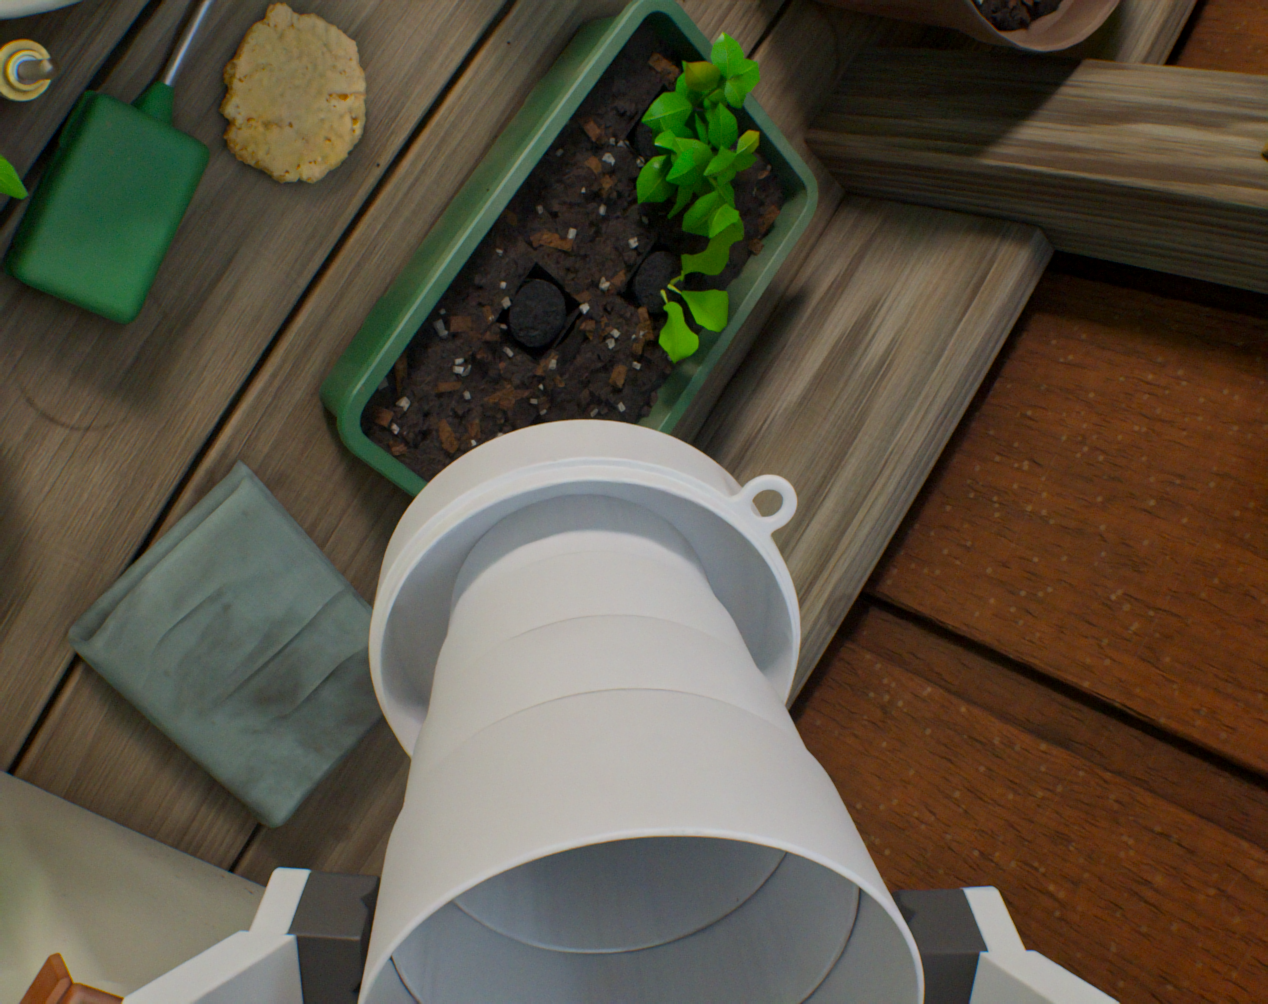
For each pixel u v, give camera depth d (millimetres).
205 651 531
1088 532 568
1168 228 539
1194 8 667
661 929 204
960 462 632
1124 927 475
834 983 176
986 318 605
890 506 598
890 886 549
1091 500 575
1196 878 466
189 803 575
